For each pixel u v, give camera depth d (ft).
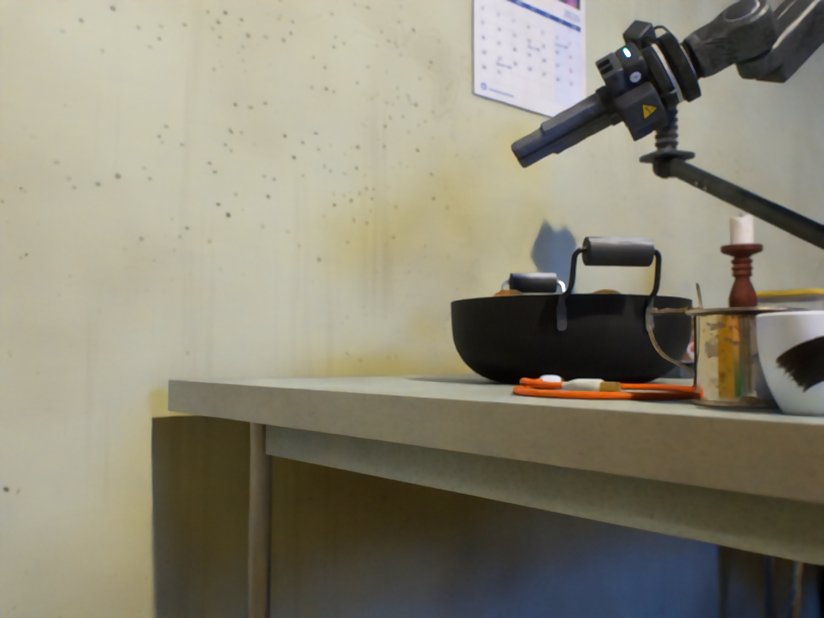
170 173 3.072
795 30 2.395
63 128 2.816
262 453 2.778
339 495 3.522
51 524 2.730
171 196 3.070
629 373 2.482
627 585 4.904
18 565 2.657
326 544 3.466
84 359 2.828
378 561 3.648
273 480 3.307
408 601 3.754
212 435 3.137
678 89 2.386
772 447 1.159
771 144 6.478
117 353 2.906
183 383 2.760
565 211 4.669
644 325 2.416
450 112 4.084
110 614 2.847
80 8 2.875
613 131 5.026
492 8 4.312
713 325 1.513
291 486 3.363
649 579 5.062
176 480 3.031
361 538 3.591
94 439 2.838
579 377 2.477
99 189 2.890
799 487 1.127
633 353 2.427
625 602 4.883
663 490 1.539
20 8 2.740
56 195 2.791
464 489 1.967
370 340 3.676
